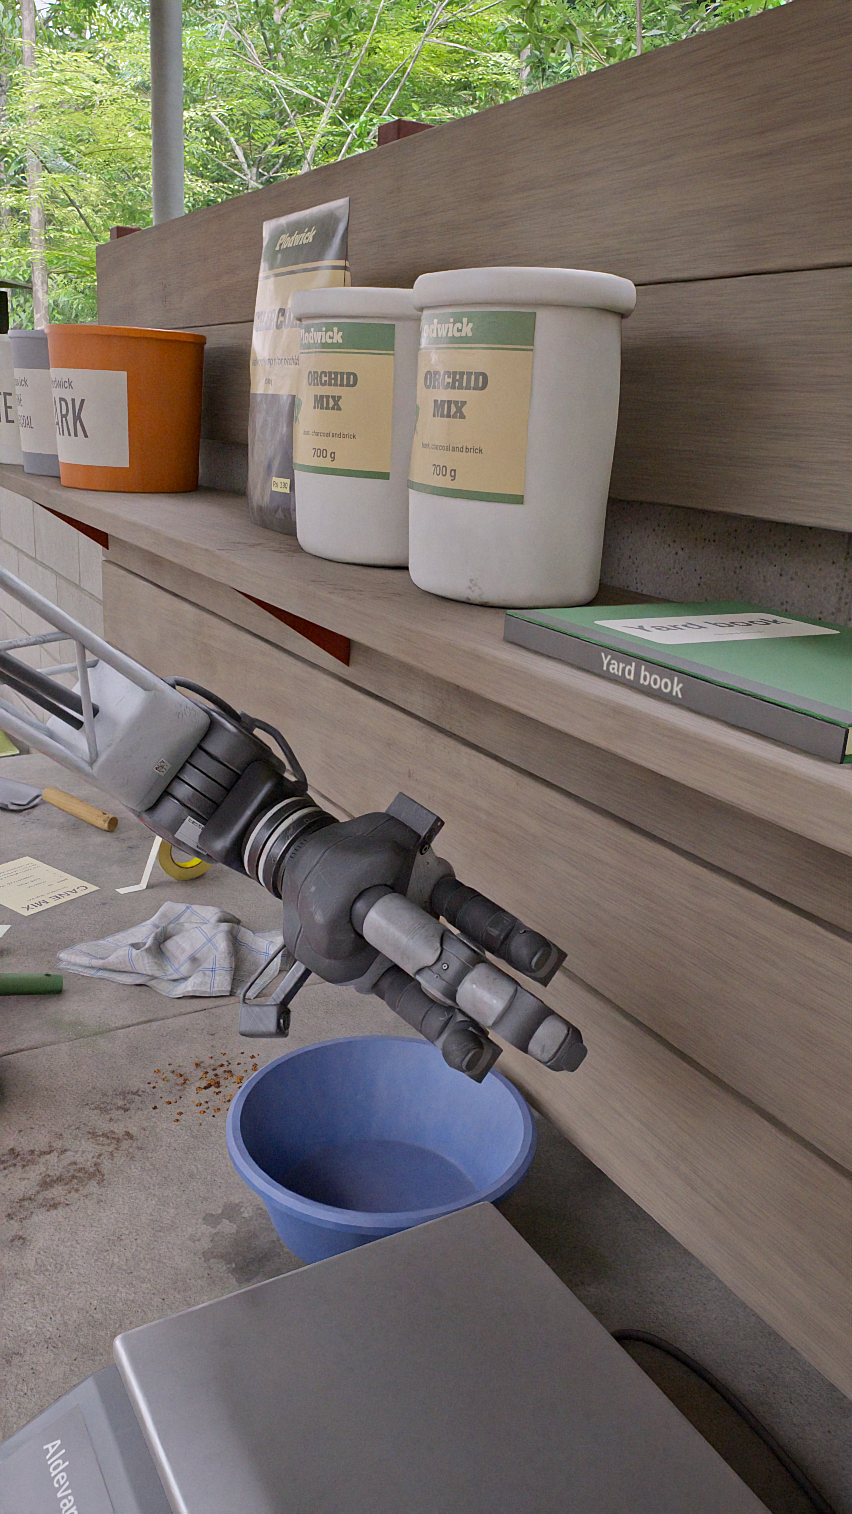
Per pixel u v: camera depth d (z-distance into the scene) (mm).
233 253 1235
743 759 382
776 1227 674
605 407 598
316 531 765
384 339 708
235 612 1340
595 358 582
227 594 1356
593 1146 827
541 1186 887
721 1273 721
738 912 675
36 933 1253
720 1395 702
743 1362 731
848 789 347
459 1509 504
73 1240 804
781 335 601
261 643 1280
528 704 487
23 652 2831
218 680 1414
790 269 590
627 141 683
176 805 682
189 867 1407
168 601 1553
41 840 1510
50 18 14898
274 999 640
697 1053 720
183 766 685
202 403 1362
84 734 648
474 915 648
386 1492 510
